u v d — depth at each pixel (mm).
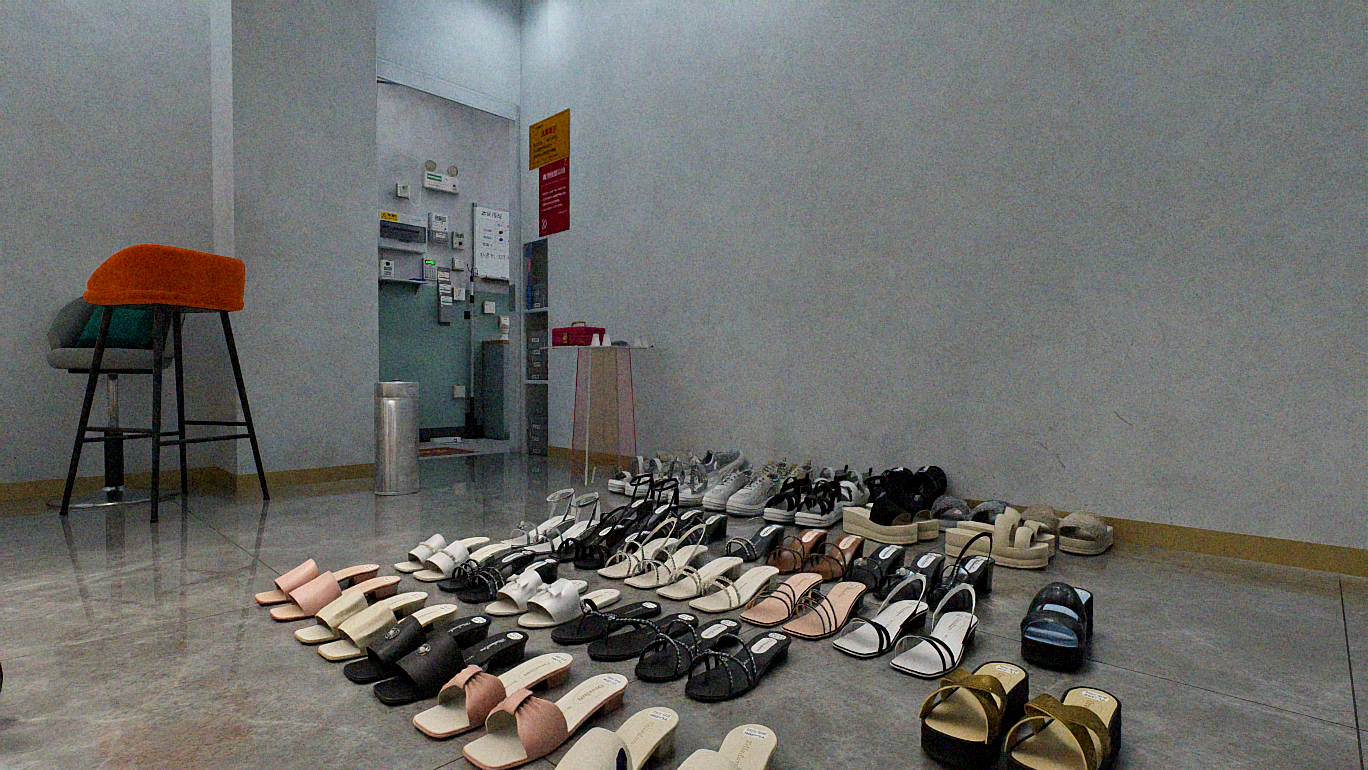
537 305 3971
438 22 3648
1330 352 1609
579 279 3654
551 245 3831
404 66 3518
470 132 4939
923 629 1235
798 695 977
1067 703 849
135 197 2729
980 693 821
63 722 894
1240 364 1726
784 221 2707
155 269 2151
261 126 2738
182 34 2831
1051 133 2024
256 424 2745
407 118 4596
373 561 1677
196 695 971
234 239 2678
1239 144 1720
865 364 2466
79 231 2608
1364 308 1568
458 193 4823
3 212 2457
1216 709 940
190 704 944
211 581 1509
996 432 2148
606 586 1483
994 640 1185
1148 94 1853
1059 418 2020
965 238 2207
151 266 2145
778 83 2717
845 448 2529
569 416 3736
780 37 2707
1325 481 1619
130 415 2731
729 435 2927
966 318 2208
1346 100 1584
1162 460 1844
